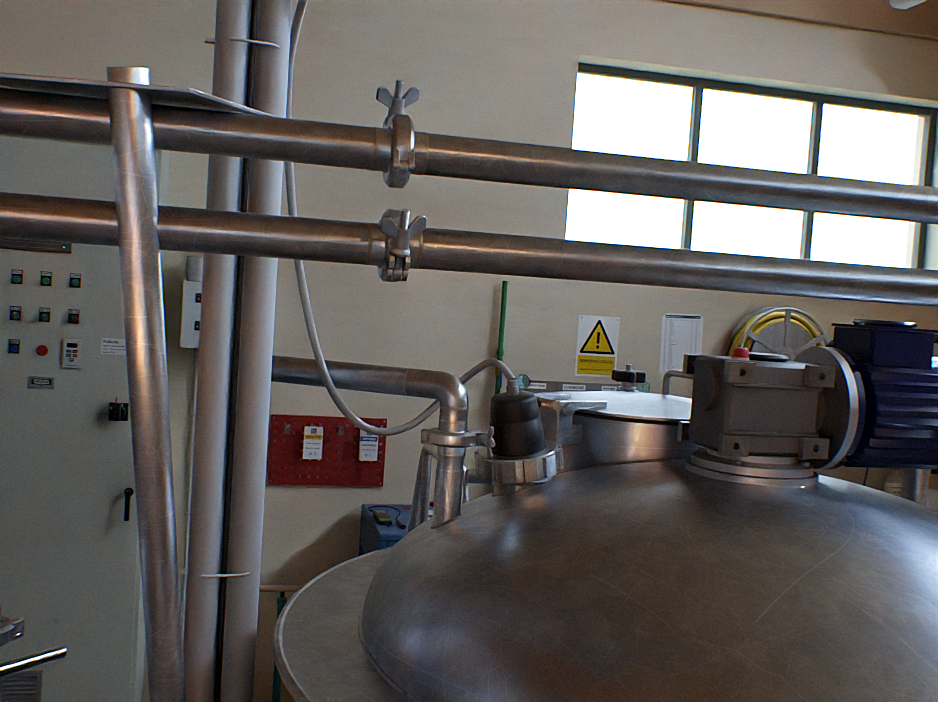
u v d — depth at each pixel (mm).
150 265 828
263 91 1238
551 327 4505
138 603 3748
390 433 1377
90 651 3697
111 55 3993
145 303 831
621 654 931
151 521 876
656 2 4517
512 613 1018
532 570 1076
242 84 1226
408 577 1176
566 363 4534
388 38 4246
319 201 4225
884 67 4811
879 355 1289
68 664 3682
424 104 4301
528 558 1102
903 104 5016
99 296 3620
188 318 3939
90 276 3609
